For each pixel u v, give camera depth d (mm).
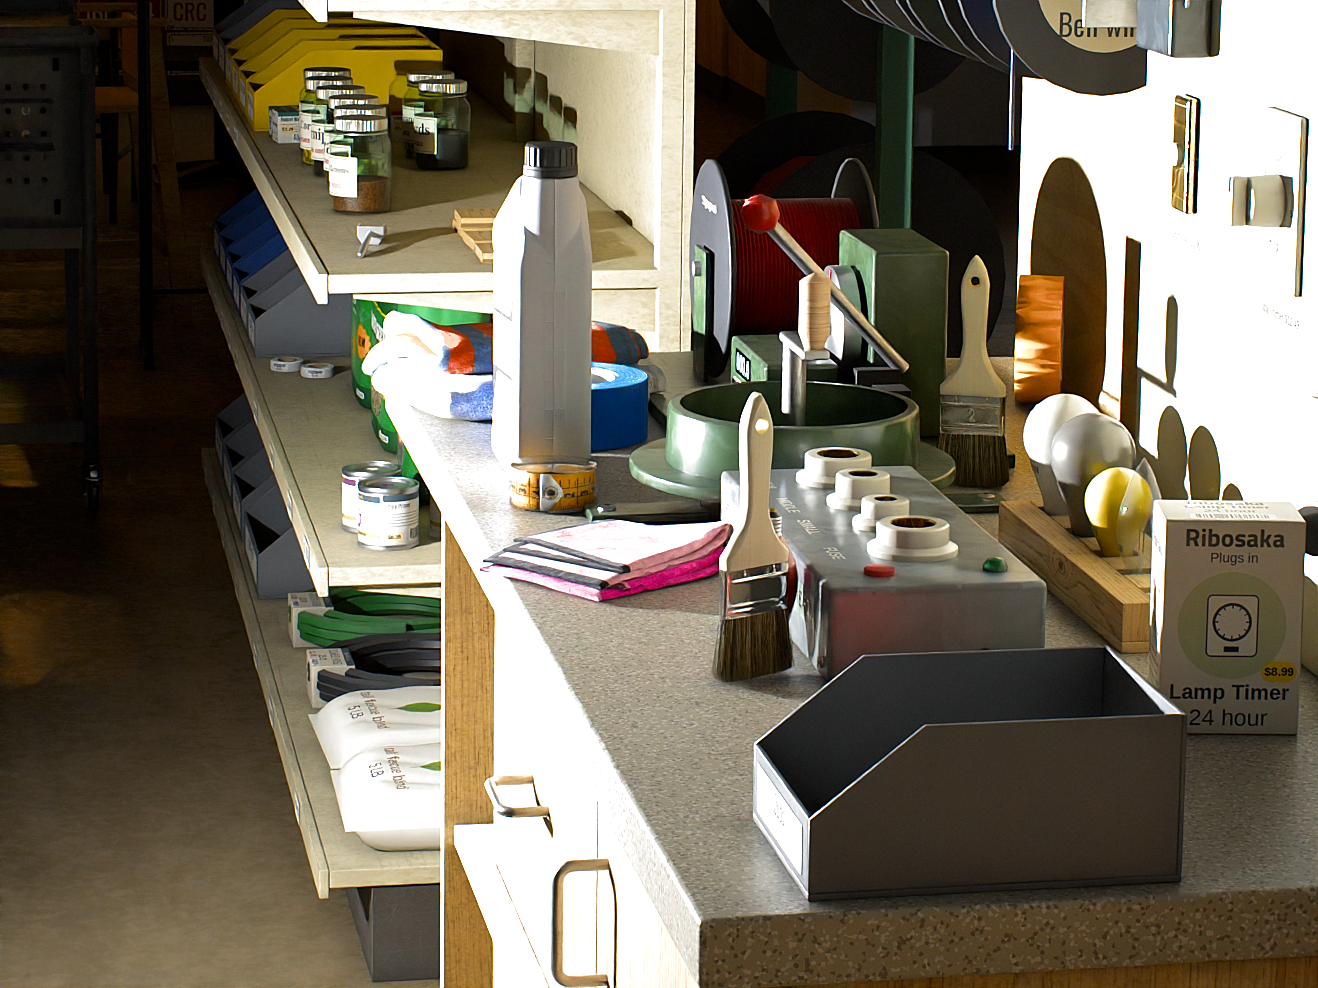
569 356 2806
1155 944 1905
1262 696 2193
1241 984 1930
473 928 3372
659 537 2594
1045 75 2709
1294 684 2192
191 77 13003
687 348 4287
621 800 2080
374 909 4320
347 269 4227
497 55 5797
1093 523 2496
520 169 5105
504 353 2862
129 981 4323
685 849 1965
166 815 4951
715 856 1954
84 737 5306
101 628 5909
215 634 5885
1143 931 1903
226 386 7921
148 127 8017
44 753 5224
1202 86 2525
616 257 4347
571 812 2469
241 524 5906
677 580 2534
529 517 2733
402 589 4277
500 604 2569
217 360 8217
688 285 4275
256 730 5356
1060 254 3264
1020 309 3142
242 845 4831
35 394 7084
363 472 4409
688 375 3234
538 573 2541
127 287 9165
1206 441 2529
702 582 2545
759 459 2278
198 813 4963
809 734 2015
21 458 7167
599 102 4832
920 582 2297
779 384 2832
